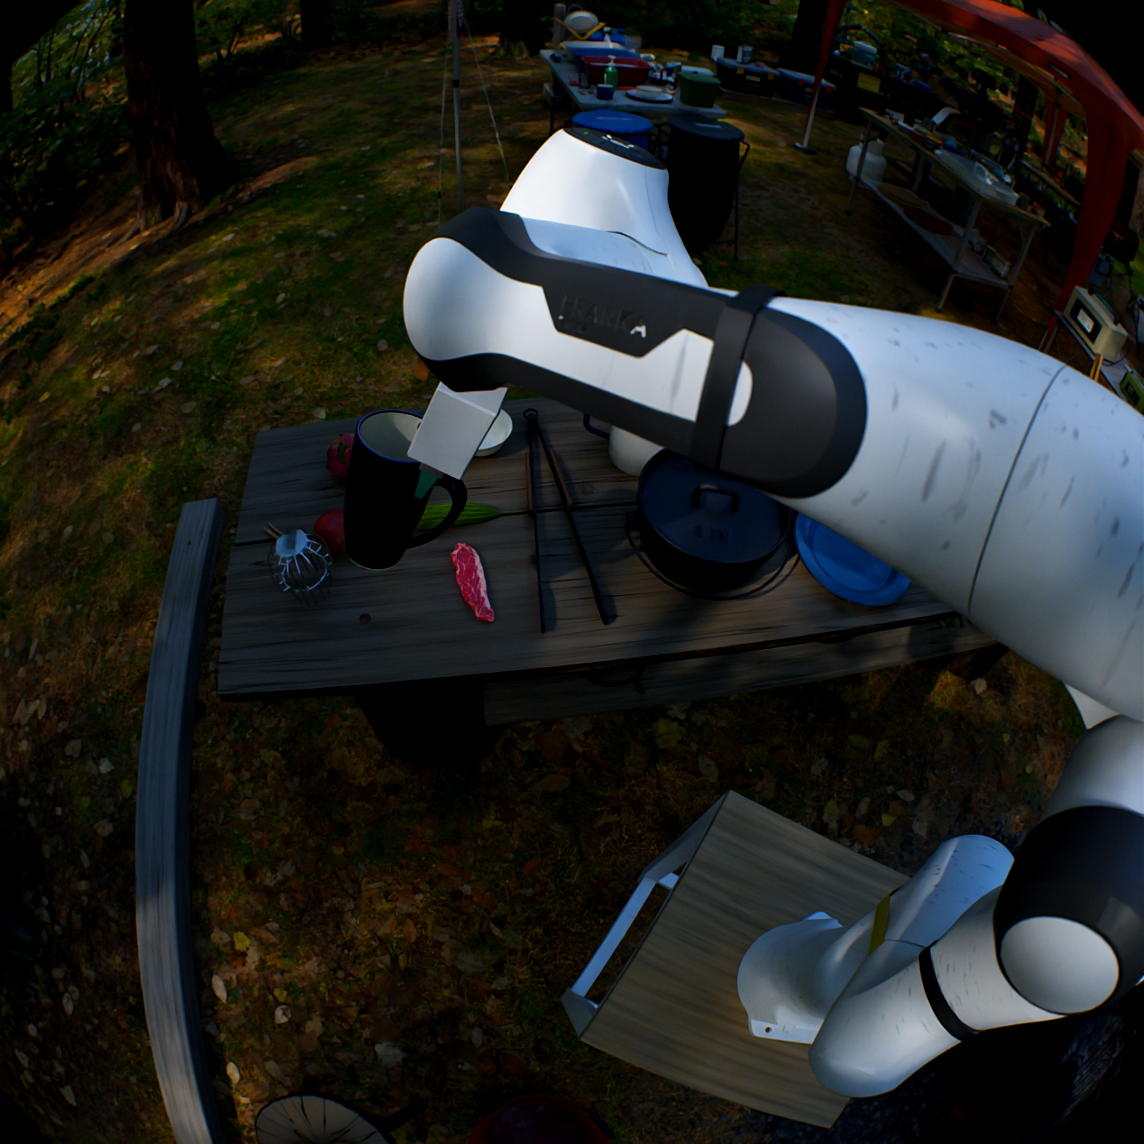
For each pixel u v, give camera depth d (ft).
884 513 0.650
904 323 0.616
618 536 3.430
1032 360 0.540
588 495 3.570
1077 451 0.470
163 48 7.389
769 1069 1.997
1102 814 0.462
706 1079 1.993
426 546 3.372
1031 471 0.508
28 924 3.904
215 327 8.618
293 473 3.632
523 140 12.755
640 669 4.494
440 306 0.944
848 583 3.302
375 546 2.089
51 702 5.343
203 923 4.401
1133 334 10.809
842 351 0.599
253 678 2.949
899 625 3.232
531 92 15.628
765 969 2.075
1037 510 0.505
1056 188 10.588
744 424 0.669
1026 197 6.886
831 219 11.163
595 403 0.815
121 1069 3.360
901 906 1.420
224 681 2.932
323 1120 2.752
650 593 3.253
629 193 1.069
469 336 0.935
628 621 3.169
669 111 8.352
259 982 4.189
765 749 5.440
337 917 4.580
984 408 0.546
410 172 11.634
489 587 3.252
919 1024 0.998
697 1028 2.128
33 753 5.007
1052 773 5.153
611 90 8.092
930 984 0.995
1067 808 0.540
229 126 16.090
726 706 5.655
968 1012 0.870
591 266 0.769
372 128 13.811
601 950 4.146
